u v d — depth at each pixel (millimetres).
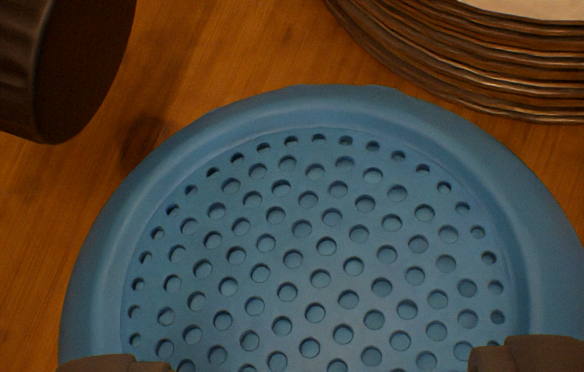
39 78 189
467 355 166
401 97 182
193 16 254
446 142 174
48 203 246
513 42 214
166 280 172
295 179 173
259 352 165
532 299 166
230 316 169
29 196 247
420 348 164
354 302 167
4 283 242
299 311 165
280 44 251
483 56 221
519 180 175
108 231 176
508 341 139
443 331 167
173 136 184
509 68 222
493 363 134
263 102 179
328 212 171
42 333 239
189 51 252
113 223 176
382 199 171
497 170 173
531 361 132
